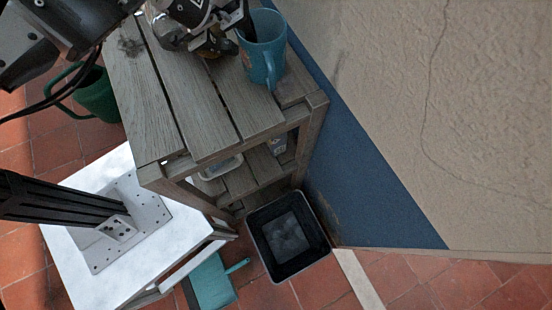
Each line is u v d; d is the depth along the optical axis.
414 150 0.299
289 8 0.441
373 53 0.291
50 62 0.189
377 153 0.382
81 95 1.127
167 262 0.651
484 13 0.170
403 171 0.339
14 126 1.333
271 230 1.132
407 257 1.097
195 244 0.669
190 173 0.427
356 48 0.316
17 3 0.172
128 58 0.477
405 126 0.295
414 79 0.251
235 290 1.025
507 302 1.033
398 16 0.236
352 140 0.442
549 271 1.079
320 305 1.022
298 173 0.840
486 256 0.265
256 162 0.757
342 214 0.704
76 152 1.277
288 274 0.807
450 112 0.229
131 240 0.662
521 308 1.024
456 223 0.287
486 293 1.046
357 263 1.086
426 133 0.268
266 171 0.746
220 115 0.429
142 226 0.676
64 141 1.301
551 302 1.029
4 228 1.126
